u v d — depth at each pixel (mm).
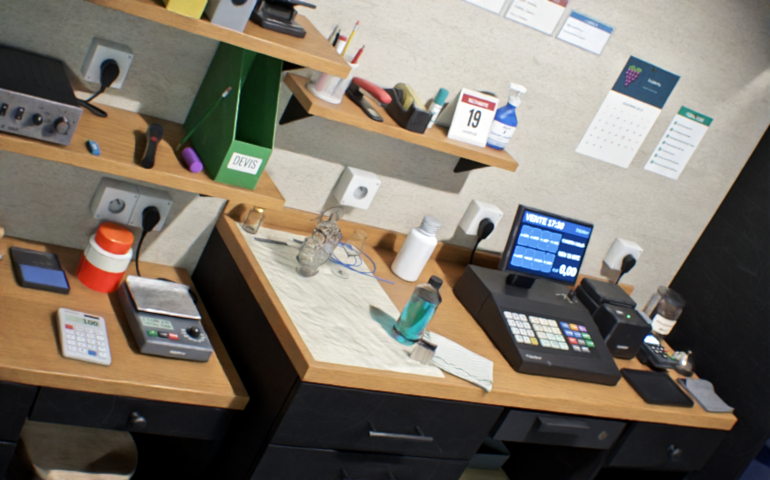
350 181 2706
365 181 2723
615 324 2922
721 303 3336
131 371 2225
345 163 2727
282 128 2596
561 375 2714
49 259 2431
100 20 2259
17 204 2409
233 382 2368
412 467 2539
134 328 2326
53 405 2142
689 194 3324
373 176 2752
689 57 3013
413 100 2621
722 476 3214
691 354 3394
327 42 2340
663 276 3485
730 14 2989
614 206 3212
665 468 3012
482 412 2534
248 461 2351
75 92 2324
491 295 2752
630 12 2838
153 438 2647
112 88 2356
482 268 2866
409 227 2928
